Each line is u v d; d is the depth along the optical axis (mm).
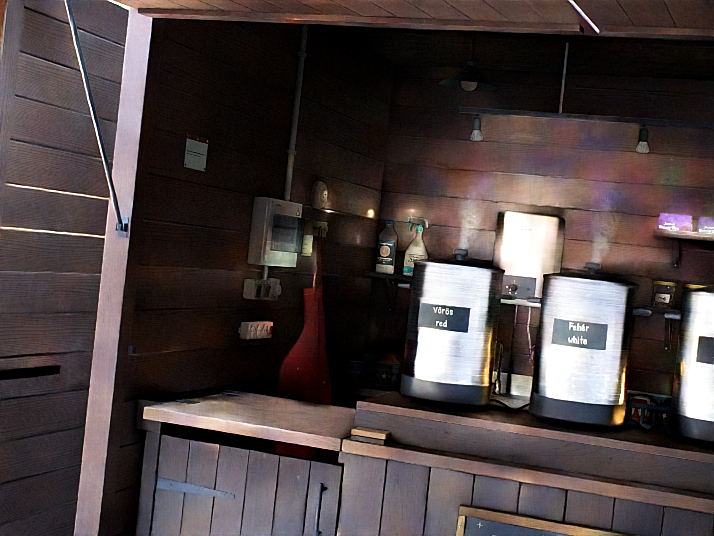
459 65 5381
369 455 3184
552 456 3098
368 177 5354
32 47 3789
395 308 5526
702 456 2973
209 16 3177
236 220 4081
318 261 4869
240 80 3993
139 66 3393
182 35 3580
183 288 3761
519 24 2894
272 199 4179
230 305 4107
